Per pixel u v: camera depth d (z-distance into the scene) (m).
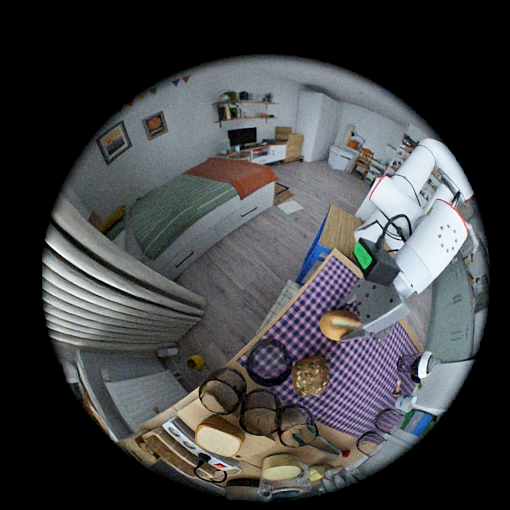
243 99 0.664
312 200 1.626
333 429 0.158
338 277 0.333
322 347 0.262
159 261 0.837
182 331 0.824
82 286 0.113
